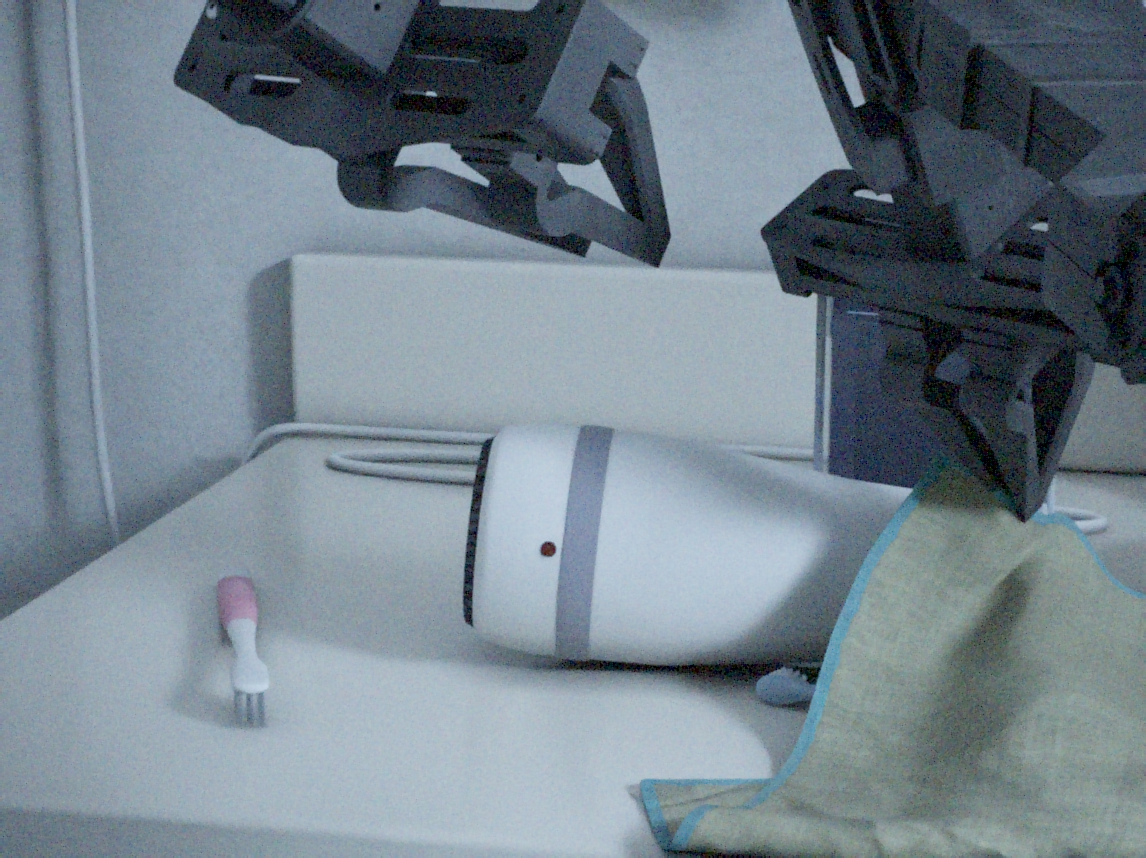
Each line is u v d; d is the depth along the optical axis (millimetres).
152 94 1388
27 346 1435
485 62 703
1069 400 920
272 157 1384
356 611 1081
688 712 964
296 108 719
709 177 1343
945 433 934
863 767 897
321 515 1227
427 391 1375
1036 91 666
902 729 914
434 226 1376
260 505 1243
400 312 1367
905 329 908
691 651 988
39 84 1399
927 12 729
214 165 1391
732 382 1343
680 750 924
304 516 1225
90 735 933
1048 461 936
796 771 897
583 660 1003
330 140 705
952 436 932
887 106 838
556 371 1359
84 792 879
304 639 1043
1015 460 919
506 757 916
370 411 1383
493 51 703
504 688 988
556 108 663
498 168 706
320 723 948
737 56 1326
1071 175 582
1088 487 1292
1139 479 1309
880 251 903
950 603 952
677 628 978
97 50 1388
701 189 1345
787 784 886
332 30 687
